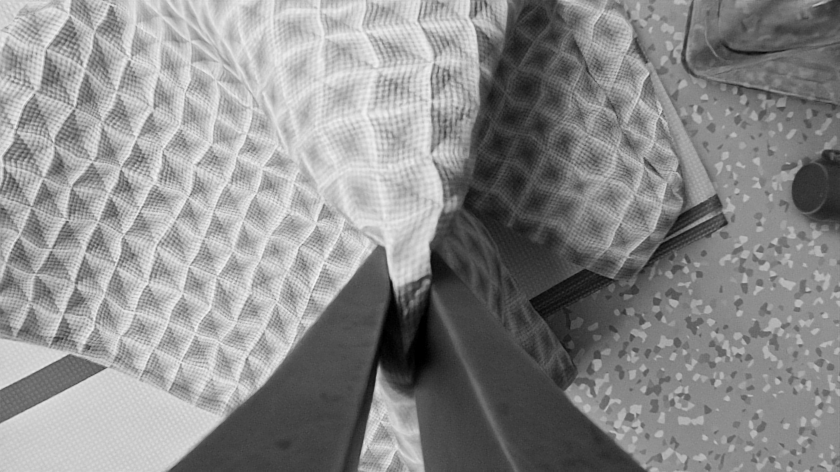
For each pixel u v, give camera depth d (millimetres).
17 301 148
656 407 189
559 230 158
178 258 163
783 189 188
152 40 144
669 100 177
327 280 167
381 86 95
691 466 193
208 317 165
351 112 95
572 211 157
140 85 146
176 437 169
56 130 141
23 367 164
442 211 88
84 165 147
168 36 142
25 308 150
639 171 157
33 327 153
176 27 138
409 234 86
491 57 103
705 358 190
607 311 184
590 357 185
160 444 169
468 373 70
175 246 162
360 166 92
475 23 103
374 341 72
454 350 75
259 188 160
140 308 163
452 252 115
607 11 168
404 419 105
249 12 110
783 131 186
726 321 189
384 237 89
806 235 190
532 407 65
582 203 156
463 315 81
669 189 158
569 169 156
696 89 182
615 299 184
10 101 134
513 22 112
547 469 57
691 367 189
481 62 101
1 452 164
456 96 96
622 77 169
